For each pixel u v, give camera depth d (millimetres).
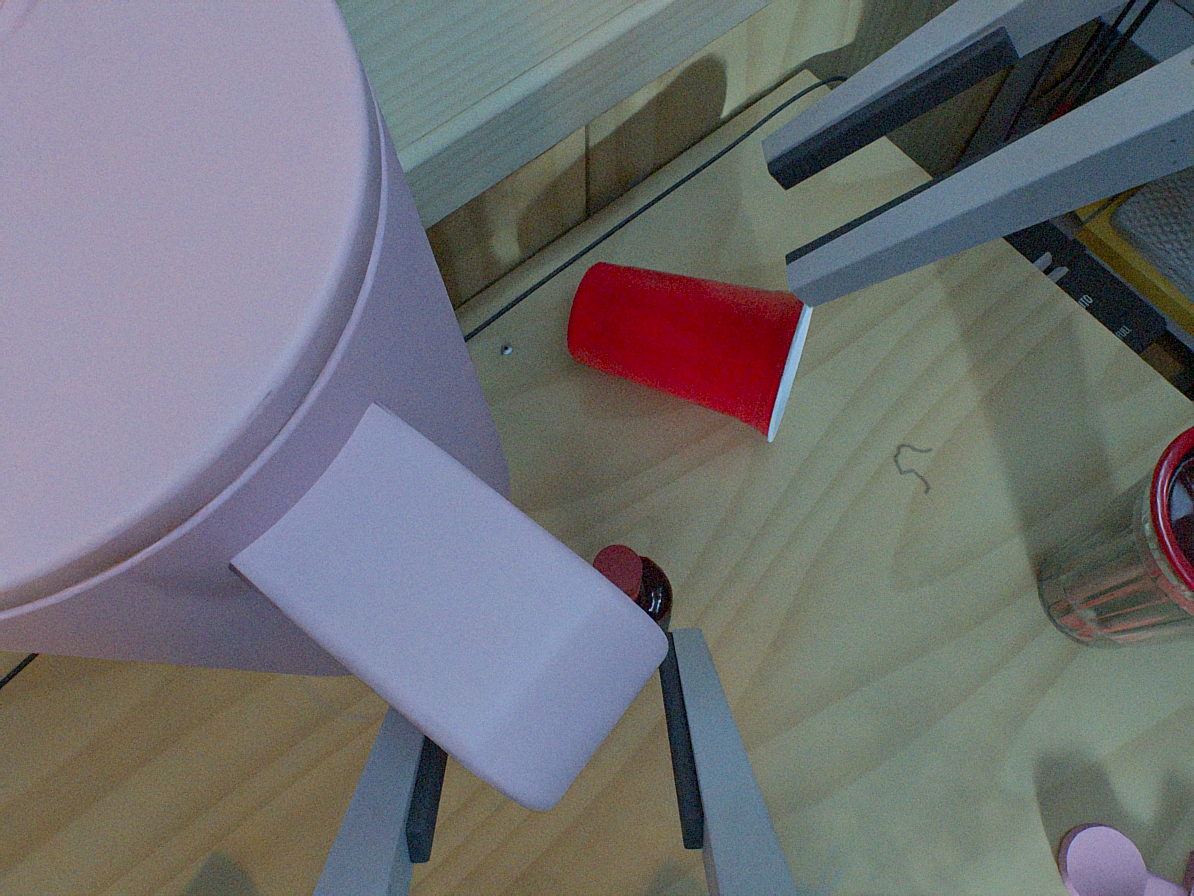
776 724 511
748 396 514
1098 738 510
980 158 102
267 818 490
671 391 543
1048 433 577
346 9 321
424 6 321
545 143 316
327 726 507
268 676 517
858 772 502
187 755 501
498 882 480
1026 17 105
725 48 594
